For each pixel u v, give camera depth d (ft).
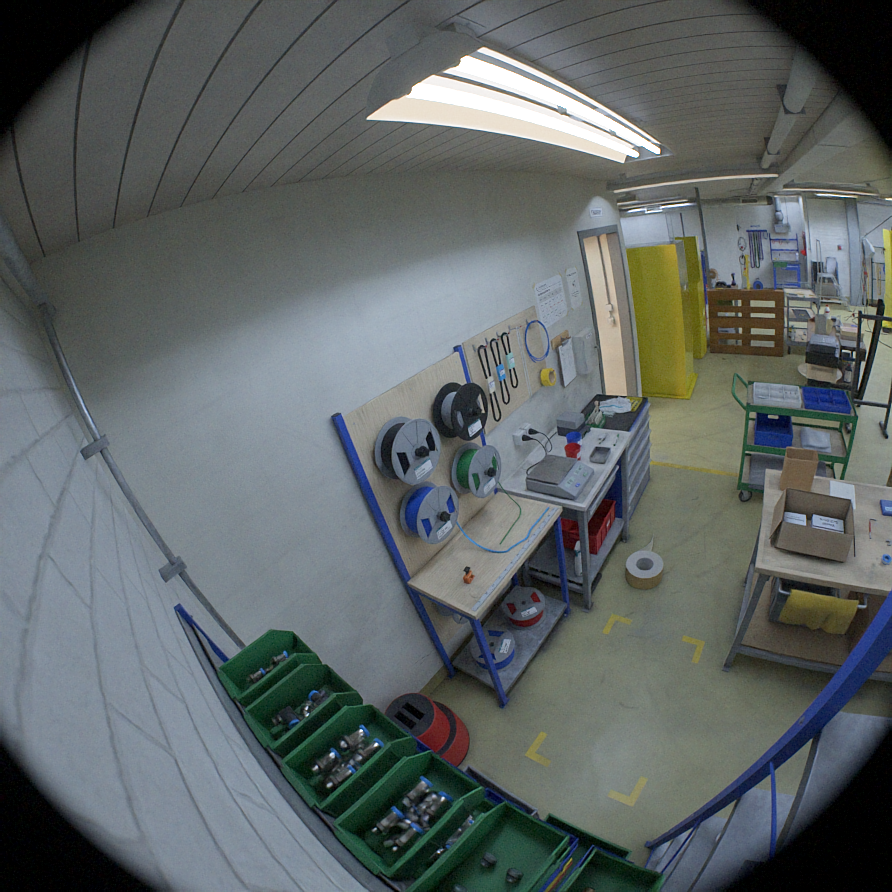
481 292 6.559
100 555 1.302
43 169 1.130
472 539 6.322
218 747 0.977
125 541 2.083
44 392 1.691
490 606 7.947
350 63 1.704
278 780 1.155
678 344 13.478
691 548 8.018
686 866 1.570
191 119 1.634
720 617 6.221
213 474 3.730
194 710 1.078
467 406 5.679
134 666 0.870
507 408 7.410
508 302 7.169
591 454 7.344
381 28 1.394
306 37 1.287
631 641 6.583
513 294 7.266
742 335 15.856
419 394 5.601
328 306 4.506
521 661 6.573
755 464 8.619
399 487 5.520
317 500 4.716
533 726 5.696
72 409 2.612
